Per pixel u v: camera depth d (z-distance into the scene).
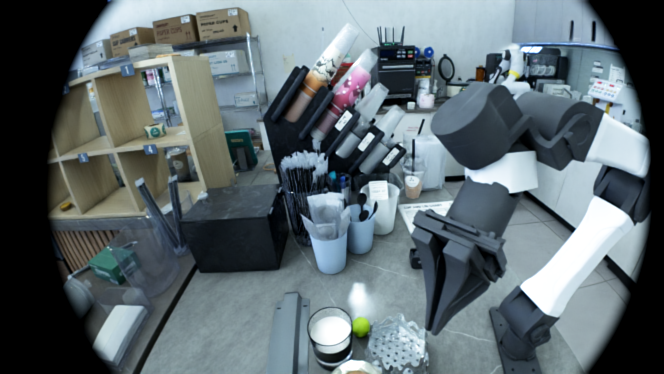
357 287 0.653
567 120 0.222
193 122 0.906
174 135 0.977
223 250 0.681
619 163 0.278
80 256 1.132
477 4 3.099
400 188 1.130
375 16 3.139
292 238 0.848
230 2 2.970
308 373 0.465
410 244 0.792
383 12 3.121
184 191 1.170
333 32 3.201
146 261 0.778
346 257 0.755
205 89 1.000
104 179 1.152
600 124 0.233
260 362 0.486
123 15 2.881
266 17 3.079
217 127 1.099
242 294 0.646
